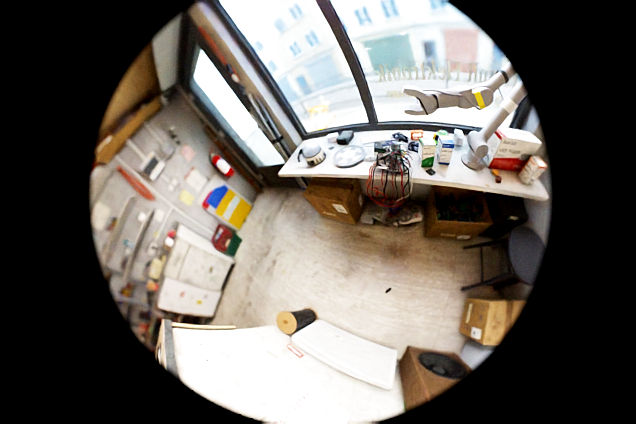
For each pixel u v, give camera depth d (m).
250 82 0.579
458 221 0.500
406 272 0.685
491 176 0.231
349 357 0.329
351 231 1.079
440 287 0.487
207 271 1.022
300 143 1.050
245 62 0.469
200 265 0.959
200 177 1.289
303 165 0.816
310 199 1.073
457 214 0.536
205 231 1.385
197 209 1.283
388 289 0.673
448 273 0.508
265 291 1.018
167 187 0.885
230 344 0.227
